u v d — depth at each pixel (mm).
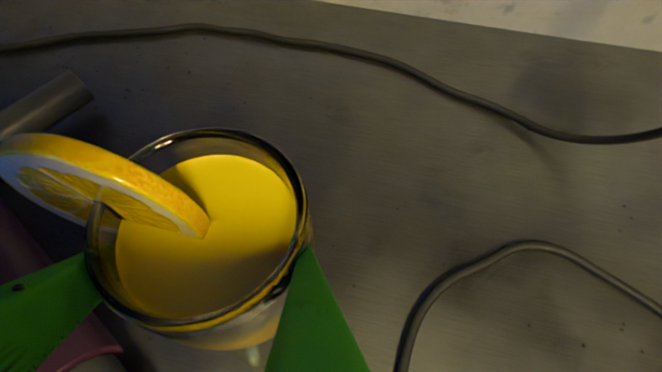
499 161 344
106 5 447
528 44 409
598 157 345
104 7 445
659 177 335
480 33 417
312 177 340
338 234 316
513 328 281
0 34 427
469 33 417
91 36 417
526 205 325
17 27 432
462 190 332
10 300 108
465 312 286
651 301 281
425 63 399
